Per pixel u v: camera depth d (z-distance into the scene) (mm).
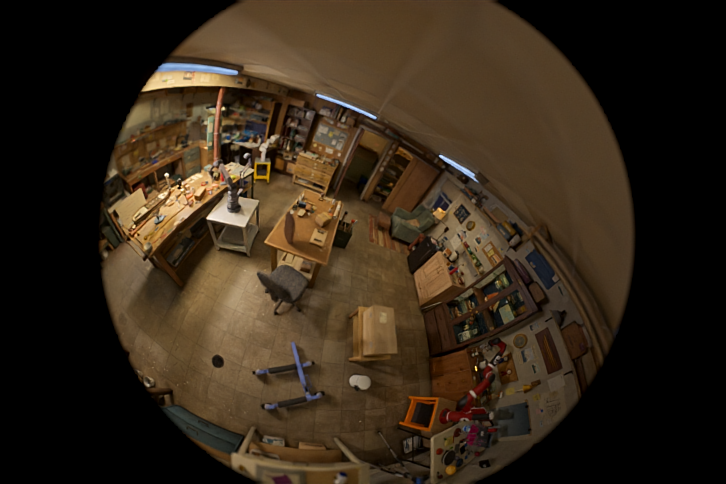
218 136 1438
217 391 597
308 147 3685
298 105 2692
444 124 739
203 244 1566
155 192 1094
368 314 1640
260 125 2995
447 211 3507
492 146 518
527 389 583
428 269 2893
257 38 200
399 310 2507
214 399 510
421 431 977
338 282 2398
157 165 917
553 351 618
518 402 600
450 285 2230
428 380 1672
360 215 4138
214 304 1218
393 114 1425
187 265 1235
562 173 196
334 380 1322
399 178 4843
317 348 1541
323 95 1825
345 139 3570
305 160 3318
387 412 1169
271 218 2634
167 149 1147
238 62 495
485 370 1011
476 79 191
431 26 99
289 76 1033
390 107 1121
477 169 1359
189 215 1030
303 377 1118
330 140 3577
